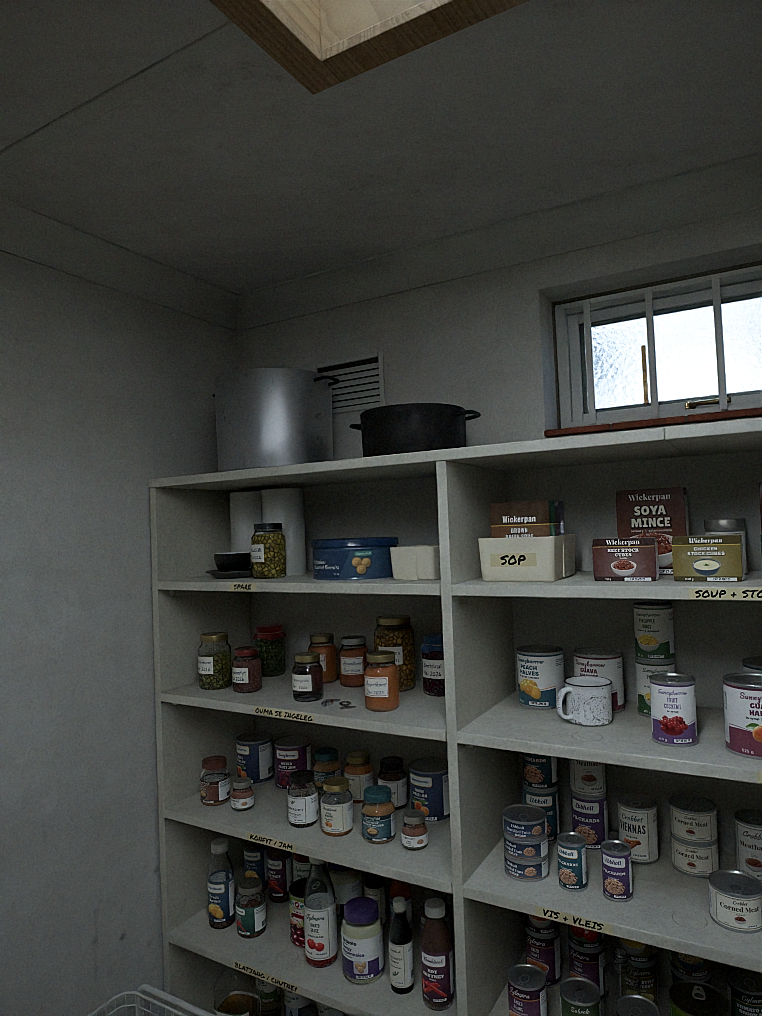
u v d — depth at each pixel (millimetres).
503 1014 1323
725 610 1352
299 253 1662
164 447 1763
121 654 1612
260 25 879
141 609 1671
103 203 1373
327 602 1848
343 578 1479
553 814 1405
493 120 1141
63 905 1444
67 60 955
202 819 1585
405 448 1393
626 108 1118
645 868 1281
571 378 1660
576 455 1276
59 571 1482
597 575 1209
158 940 1659
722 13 909
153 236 1535
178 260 1675
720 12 907
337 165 1266
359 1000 1380
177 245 1588
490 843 1379
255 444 1565
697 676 1377
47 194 1327
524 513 1295
